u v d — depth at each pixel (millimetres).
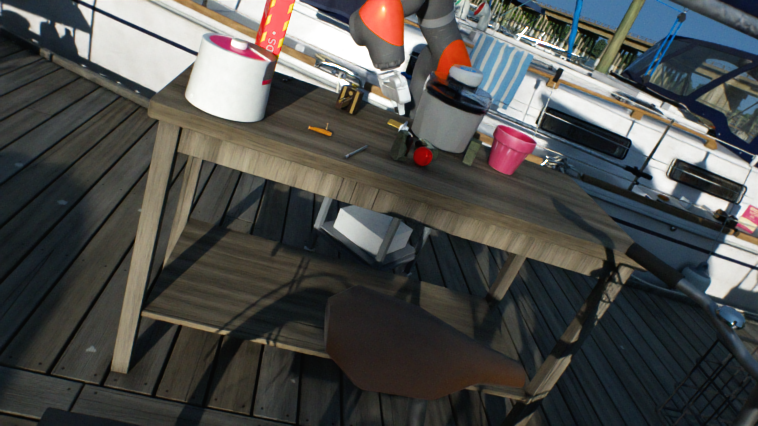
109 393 1410
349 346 584
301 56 3234
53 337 1498
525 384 2154
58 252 1808
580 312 1572
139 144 2729
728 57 6658
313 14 3704
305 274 1842
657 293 3630
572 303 3002
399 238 2244
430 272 2695
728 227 3950
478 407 1923
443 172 1426
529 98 3908
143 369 1522
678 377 2694
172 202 2365
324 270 1910
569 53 10823
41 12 3570
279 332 1533
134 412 1389
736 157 4390
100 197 2188
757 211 4131
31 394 1319
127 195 2285
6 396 1288
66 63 3217
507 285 2110
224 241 1833
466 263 2943
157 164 1200
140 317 1426
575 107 3974
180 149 1203
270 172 1249
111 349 1540
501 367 666
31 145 2333
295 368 1756
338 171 1220
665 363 2778
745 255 3910
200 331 1742
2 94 2644
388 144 1462
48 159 2288
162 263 1974
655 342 2959
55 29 3585
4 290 1574
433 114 1567
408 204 1323
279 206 2712
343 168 1218
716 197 4407
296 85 1645
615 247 1418
